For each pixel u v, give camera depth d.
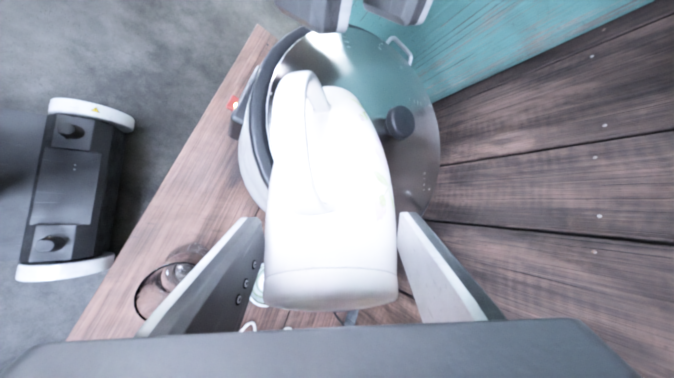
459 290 0.054
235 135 0.381
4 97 0.740
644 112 0.278
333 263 0.080
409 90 0.337
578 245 0.276
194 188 0.408
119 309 0.346
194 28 1.043
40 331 0.745
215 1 1.099
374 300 0.083
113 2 0.899
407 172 0.320
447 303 0.058
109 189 0.755
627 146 0.277
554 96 0.373
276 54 0.269
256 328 0.447
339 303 0.081
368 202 0.095
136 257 0.361
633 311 0.225
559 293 0.272
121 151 0.814
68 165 0.677
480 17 0.400
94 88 0.852
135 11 0.933
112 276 0.345
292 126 0.057
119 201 0.866
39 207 0.642
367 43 0.318
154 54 0.956
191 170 0.408
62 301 0.774
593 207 0.279
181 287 0.057
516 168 0.374
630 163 0.269
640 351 0.213
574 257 0.274
